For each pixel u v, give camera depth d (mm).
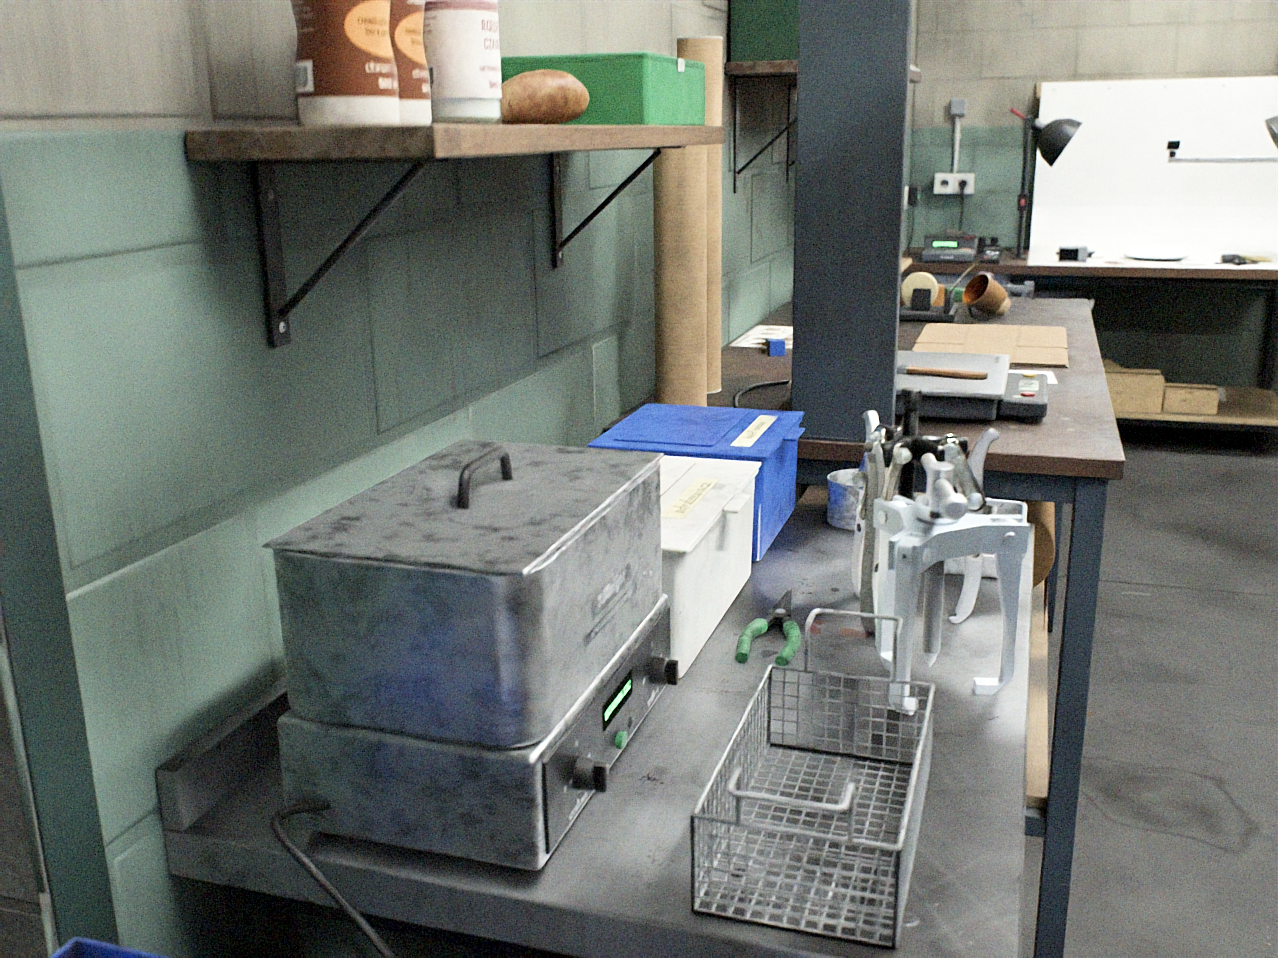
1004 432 1704
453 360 1308
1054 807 1717
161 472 878
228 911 944
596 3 1640
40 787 782
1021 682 1117
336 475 1101
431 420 1272
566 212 1589
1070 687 1664
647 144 1243
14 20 724
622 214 1803
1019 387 1830
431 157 816
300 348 1034
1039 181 5403
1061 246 4915
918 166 5618
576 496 915
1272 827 2311
